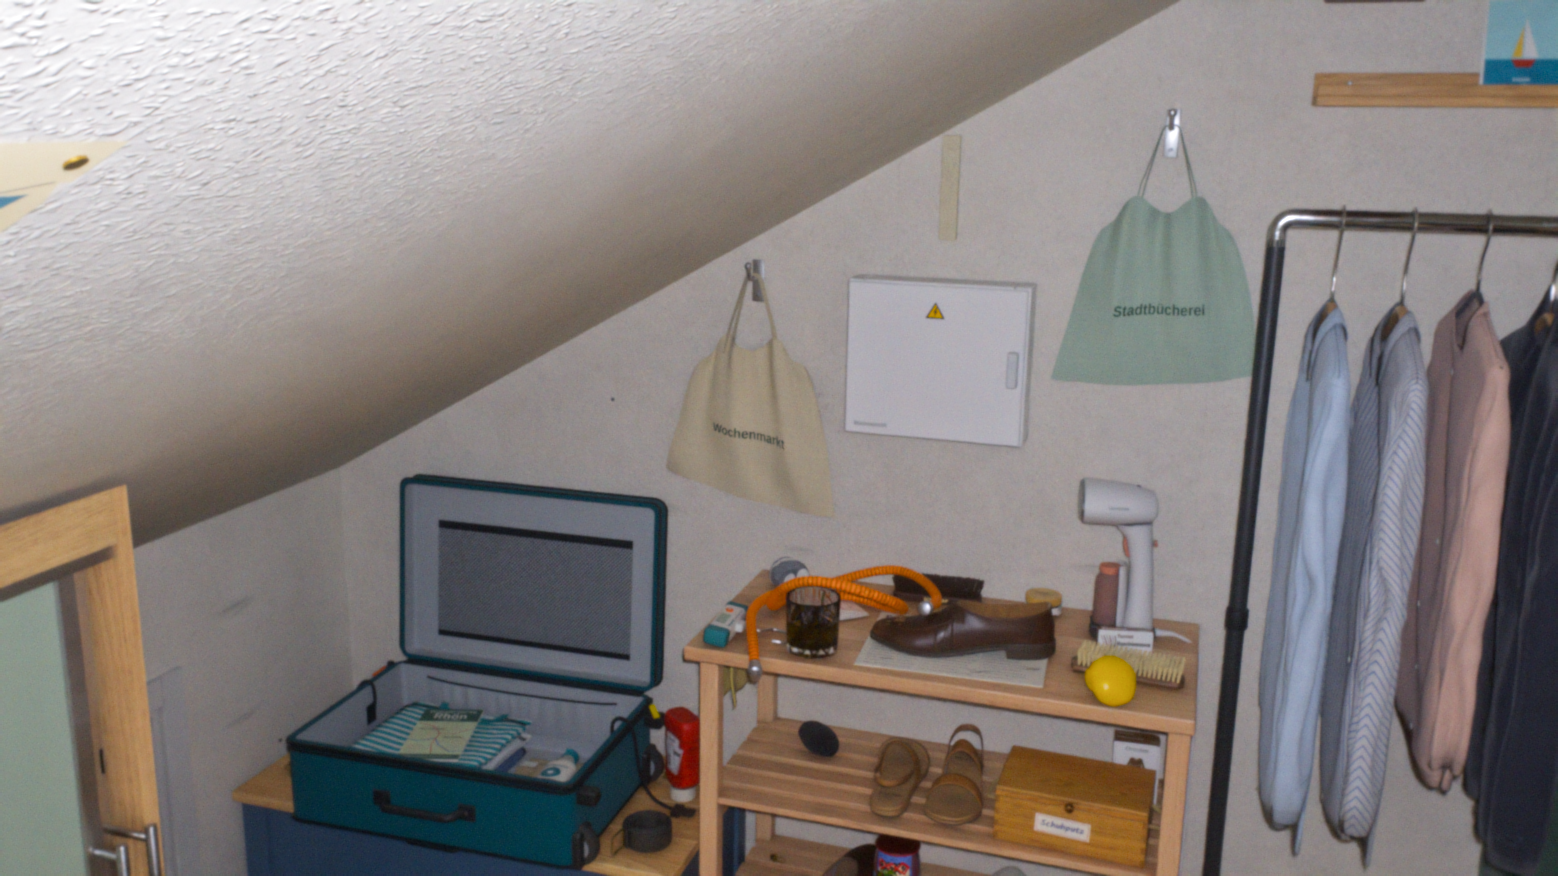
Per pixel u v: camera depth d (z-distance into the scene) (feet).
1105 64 6.948
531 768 8.166
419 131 2.316
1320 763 6.708
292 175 2.202
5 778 4.175
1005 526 7.668
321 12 1.629
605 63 2.486
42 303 2.213
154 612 7.516
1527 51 6.283
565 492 8.399
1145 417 7.286
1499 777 5.568
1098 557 7.541
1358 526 6.407
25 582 4.115
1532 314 6.003
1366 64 6.581
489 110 2.405
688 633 8.469
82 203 1.859
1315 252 6.840
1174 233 6.884
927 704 8.068
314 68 1.794
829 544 8.032
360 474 8.974
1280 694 6.079
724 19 2.607
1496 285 6.623
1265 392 6.184
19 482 3.691
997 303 7.120
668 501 8.304
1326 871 7.542
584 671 8.585
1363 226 5.909
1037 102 7.094
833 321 7.712
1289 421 6.872
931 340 7.276
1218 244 6.885
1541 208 6.491
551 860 7.351
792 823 8.544
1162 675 6.609
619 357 8.186
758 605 7.269
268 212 2.341
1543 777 5.482
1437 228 5.819
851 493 7.915
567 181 3.384
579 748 8.538
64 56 1.418
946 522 7.772
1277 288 6.070
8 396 2.704
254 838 8.302
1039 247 7.258
